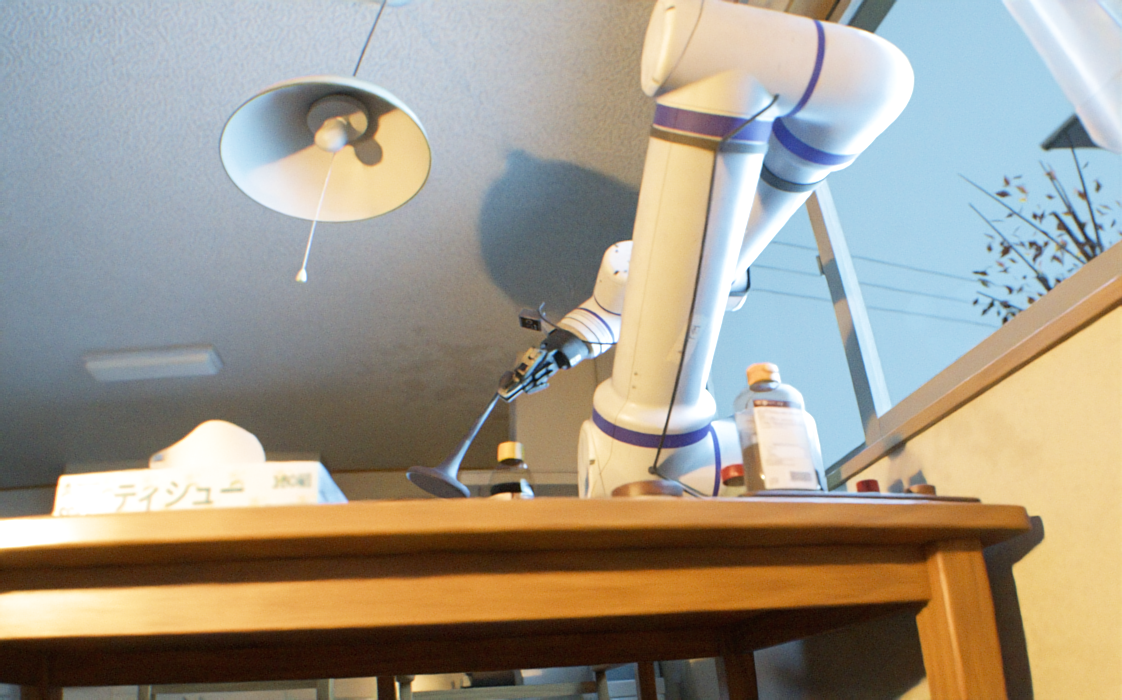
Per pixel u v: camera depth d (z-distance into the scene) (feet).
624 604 1.856
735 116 1.755
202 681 3.209
